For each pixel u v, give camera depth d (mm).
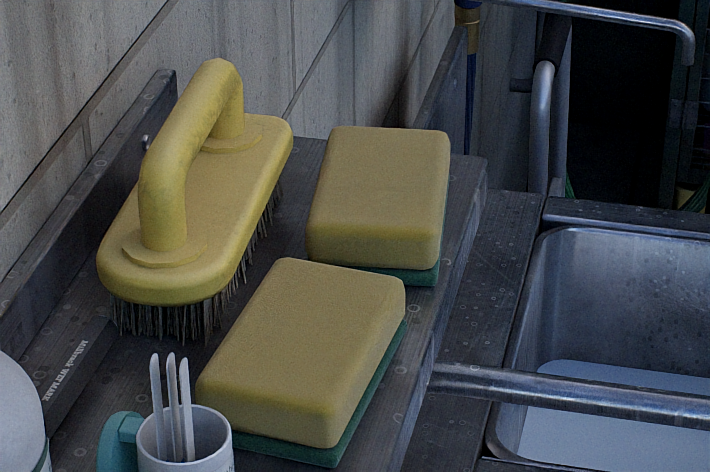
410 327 797
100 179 854
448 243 860
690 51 1464
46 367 772
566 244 1771
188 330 790
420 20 1818
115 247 779
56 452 720
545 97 1941
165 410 658
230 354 723
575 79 3714
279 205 893
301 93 1314
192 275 760
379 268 827
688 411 1053
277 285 769
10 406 518
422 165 862
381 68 1630
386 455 718
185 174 765
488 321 1613
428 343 790
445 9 1981
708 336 1795
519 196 1812
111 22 875
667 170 3149
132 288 761
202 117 793
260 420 706
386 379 763
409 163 864
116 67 891
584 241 1767
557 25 2037
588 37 3651
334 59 1417
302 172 923
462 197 899
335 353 724
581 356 1849
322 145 949
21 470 520
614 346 1831
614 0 3589
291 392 700
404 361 774
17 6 753
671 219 1769
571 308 1817
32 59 778
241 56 1130
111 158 869
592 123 3765
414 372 768
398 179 850
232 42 1105
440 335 824
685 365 1822
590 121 3763
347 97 1489
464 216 883
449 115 1671
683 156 3126
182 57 1002
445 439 1461
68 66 823
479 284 1667
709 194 2312
